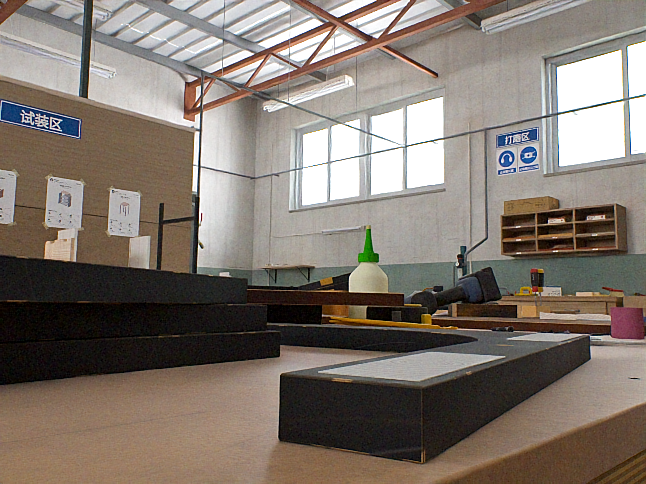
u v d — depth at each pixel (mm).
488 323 949
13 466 130
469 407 168
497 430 175
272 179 7727
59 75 6106
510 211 5108
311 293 623
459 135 5725
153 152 3909
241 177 7808
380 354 437
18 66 5815
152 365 316
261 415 192
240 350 370
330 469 131
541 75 5292
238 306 381
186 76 7267
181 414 192
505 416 198
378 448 142
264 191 7818
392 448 140
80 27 6021
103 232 3616
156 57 6654
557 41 5220
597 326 845
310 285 1689
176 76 7159
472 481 133
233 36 6144
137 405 207
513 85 5470
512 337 371
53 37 6088
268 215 7716
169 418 185
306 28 6008
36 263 235
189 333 346
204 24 5876
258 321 397
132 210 3767
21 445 149
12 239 3231
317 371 164
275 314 714
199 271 7219
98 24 6054
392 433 140
